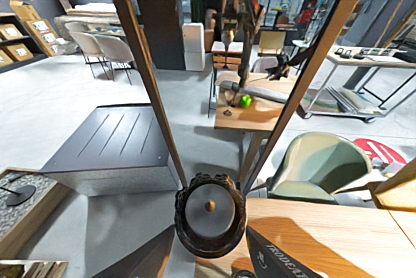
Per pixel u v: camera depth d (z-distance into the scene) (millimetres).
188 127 548
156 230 1078
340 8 260
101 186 1105
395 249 419
